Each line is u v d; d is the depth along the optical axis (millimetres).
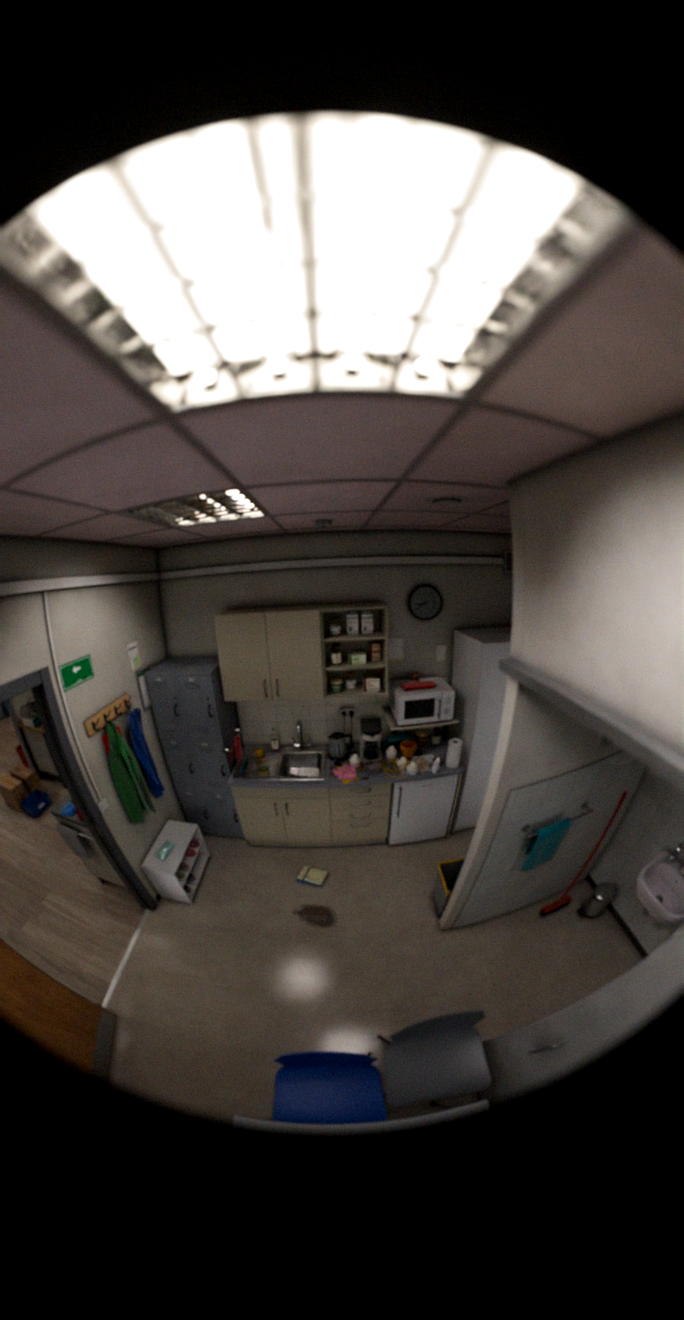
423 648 2619
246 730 2735
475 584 2527
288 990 960
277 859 2237
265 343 346
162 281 184
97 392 311
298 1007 827
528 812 1134
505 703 1106
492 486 1043
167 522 1513
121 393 339
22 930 675
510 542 2462
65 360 206
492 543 2466
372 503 1463
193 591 2527
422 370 423
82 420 371
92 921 1133
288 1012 783
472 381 390
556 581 776
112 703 1729
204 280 167
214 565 2492
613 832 1242
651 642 422
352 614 2424
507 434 575
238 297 241
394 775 2205
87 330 174
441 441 675
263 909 1670
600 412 356
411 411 528
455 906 1285
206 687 2198
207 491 1039
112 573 1824
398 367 373
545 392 361
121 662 1906
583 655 665
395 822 2269
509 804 1117
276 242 152
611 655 554
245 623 2251
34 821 1957
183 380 411
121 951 973
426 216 96
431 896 1704
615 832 1238
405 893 1781
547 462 699
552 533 765
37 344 149
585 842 1230
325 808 2245
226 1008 754
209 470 821
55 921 953
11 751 3111
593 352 209
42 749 2663
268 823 2279
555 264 99
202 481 914
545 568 826
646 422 310
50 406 286
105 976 699
